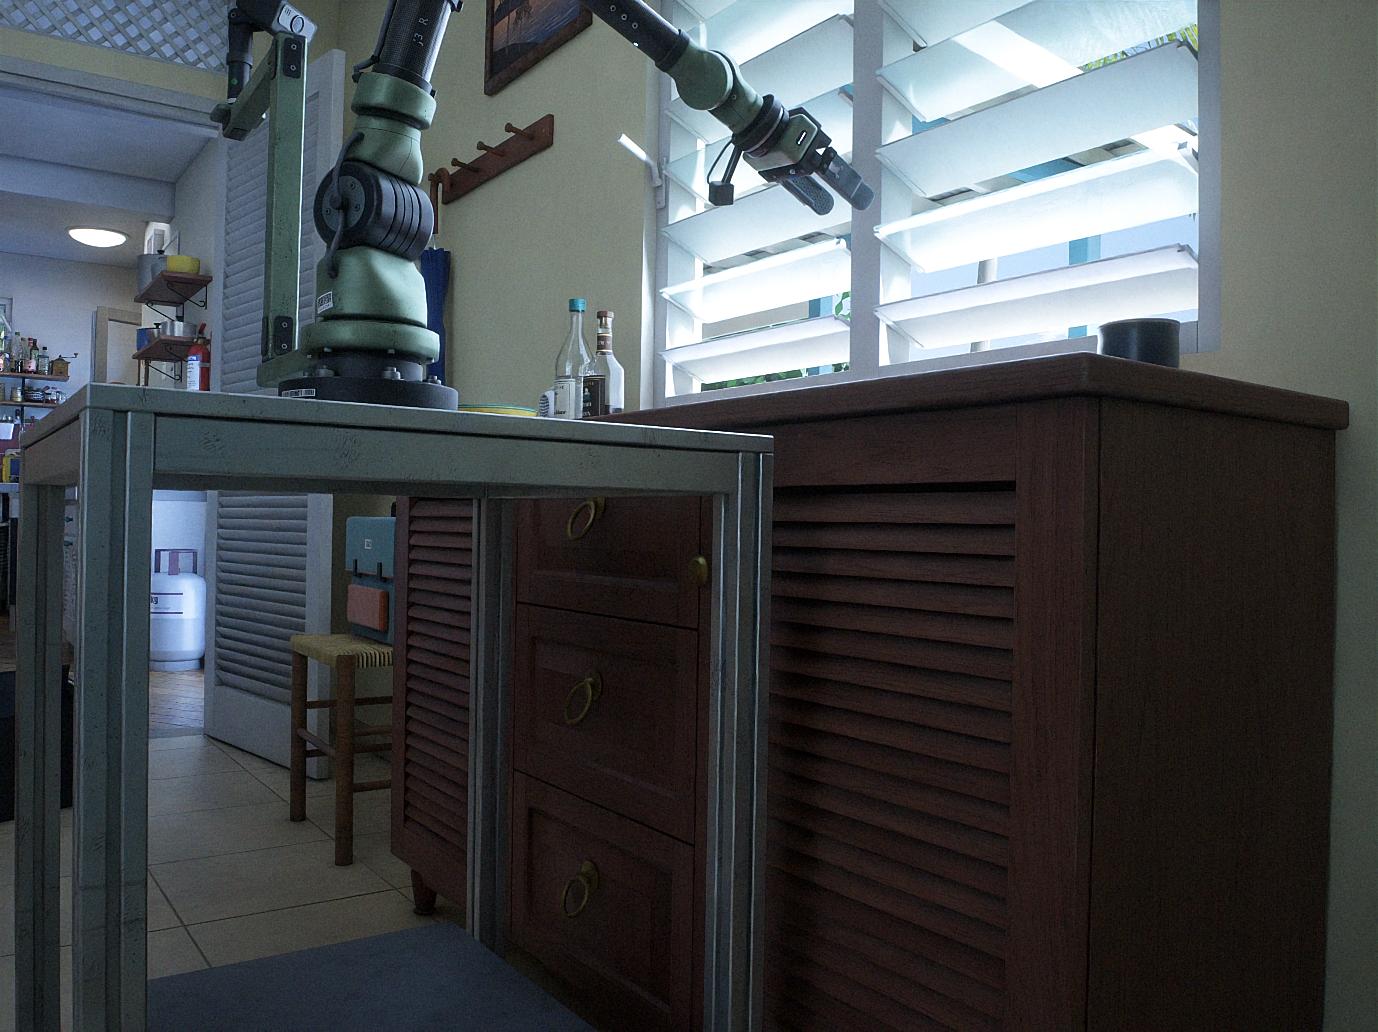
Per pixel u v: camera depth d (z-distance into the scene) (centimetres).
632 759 136.7
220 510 354.9
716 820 98.9
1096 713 85.4
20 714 109.1
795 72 192.0
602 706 142.2
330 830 255.3
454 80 300.0
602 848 142.8
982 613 92.5
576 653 149.2
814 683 110.5
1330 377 112.0
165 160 592.7
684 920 126.3
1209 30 126.2
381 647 241.2
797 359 195.3
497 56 275.4
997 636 91.3
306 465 75.0
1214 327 125.5
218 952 181.4
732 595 97.6
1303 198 114.4
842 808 105.8
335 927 194.5
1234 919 98.4
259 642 333.8
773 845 115.3
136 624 68.6
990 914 91.1
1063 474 85.8
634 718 136.0
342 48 382.6
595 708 143.7
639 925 134.2
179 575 511.1
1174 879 92.2
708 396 206.1
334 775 310.3
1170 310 139.6
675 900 127.8
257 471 73.1
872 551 104.9
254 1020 103.6
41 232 747.2
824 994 108.4
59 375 811.8
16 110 517.7
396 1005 107.9
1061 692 85.6
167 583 505.4
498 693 140.8
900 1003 100.2
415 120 104.7
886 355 170.7
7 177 584.1
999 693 91.4
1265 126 117.8
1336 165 111.6
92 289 840.4
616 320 227.7
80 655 67.1
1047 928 86.0
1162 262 130.6
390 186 102.3
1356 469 109.7
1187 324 128.3
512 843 162.7
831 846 107.7
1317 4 113.2
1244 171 119.7
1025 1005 87.5
